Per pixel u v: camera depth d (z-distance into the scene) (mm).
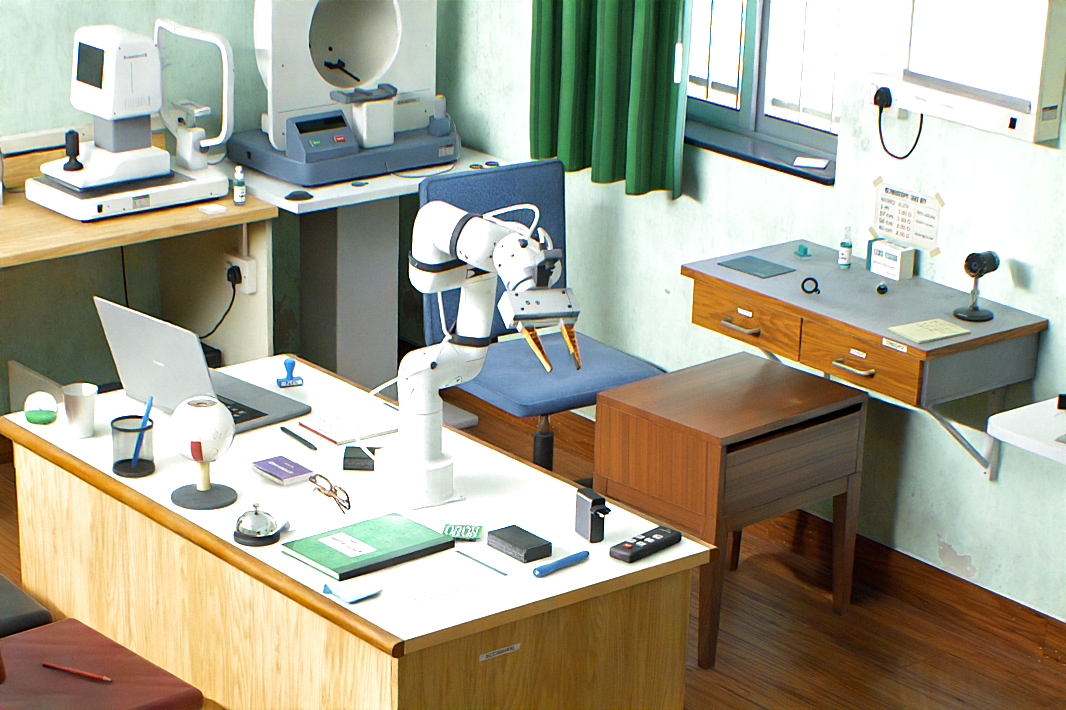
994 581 6194
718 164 6578
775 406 6016
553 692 4655
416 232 4685
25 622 5044
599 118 6658
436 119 7106
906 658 6134
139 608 5072
